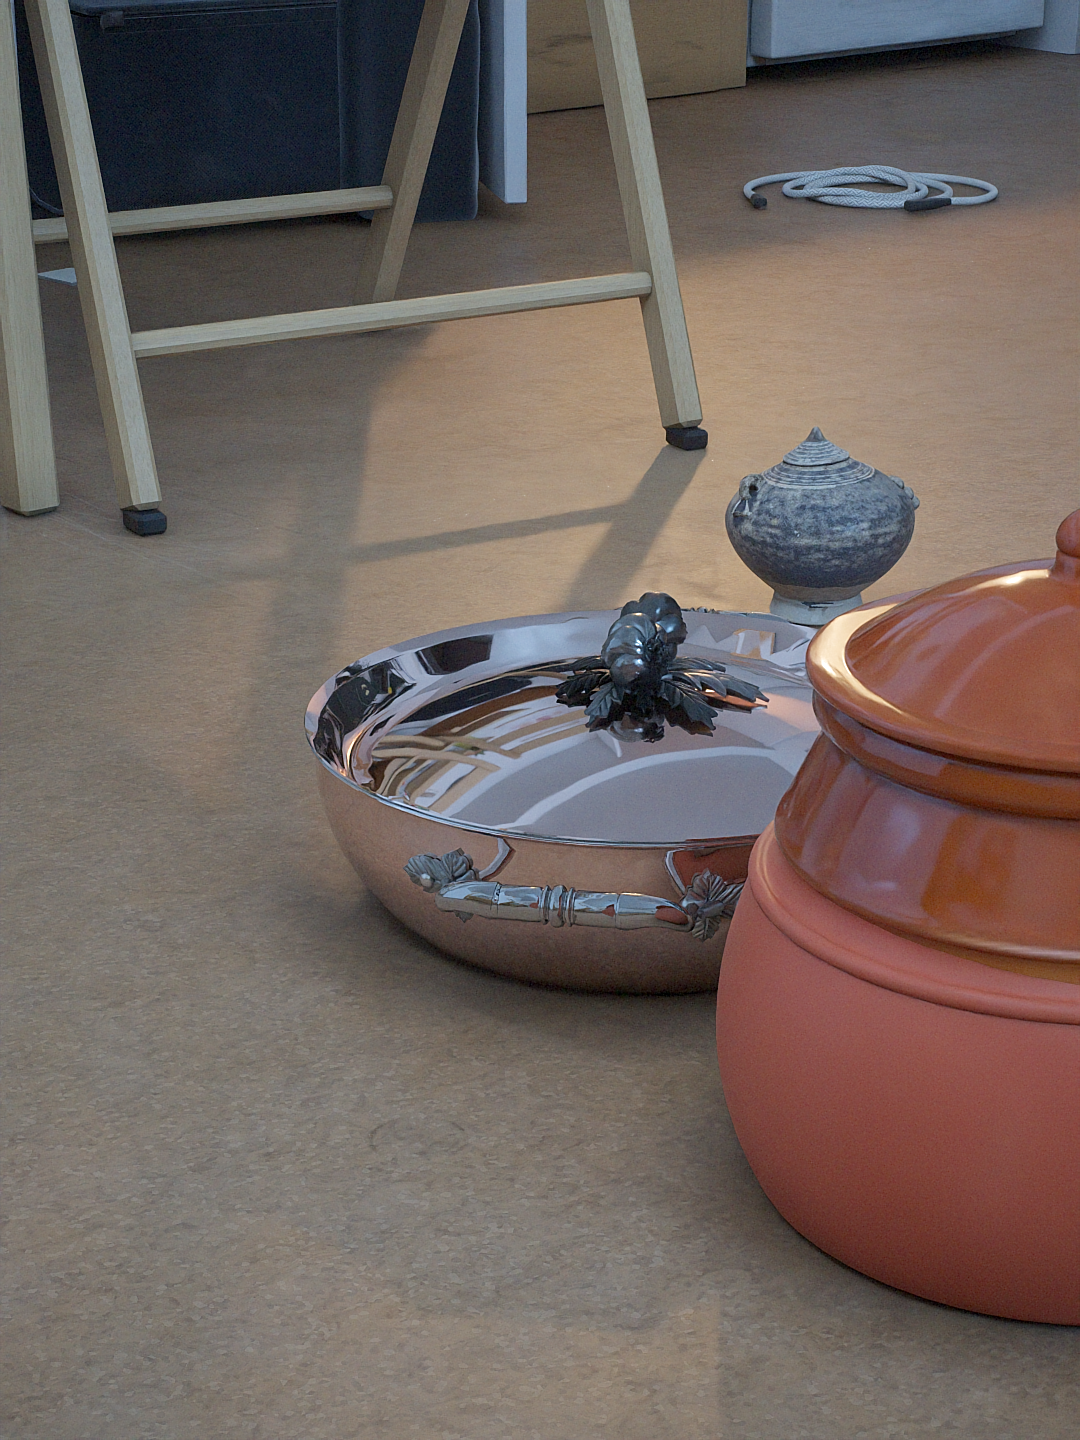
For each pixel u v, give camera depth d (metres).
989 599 1.028
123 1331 1.015
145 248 2.785
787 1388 0.982
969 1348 1.005
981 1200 0.987
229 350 2.393
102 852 1.411
